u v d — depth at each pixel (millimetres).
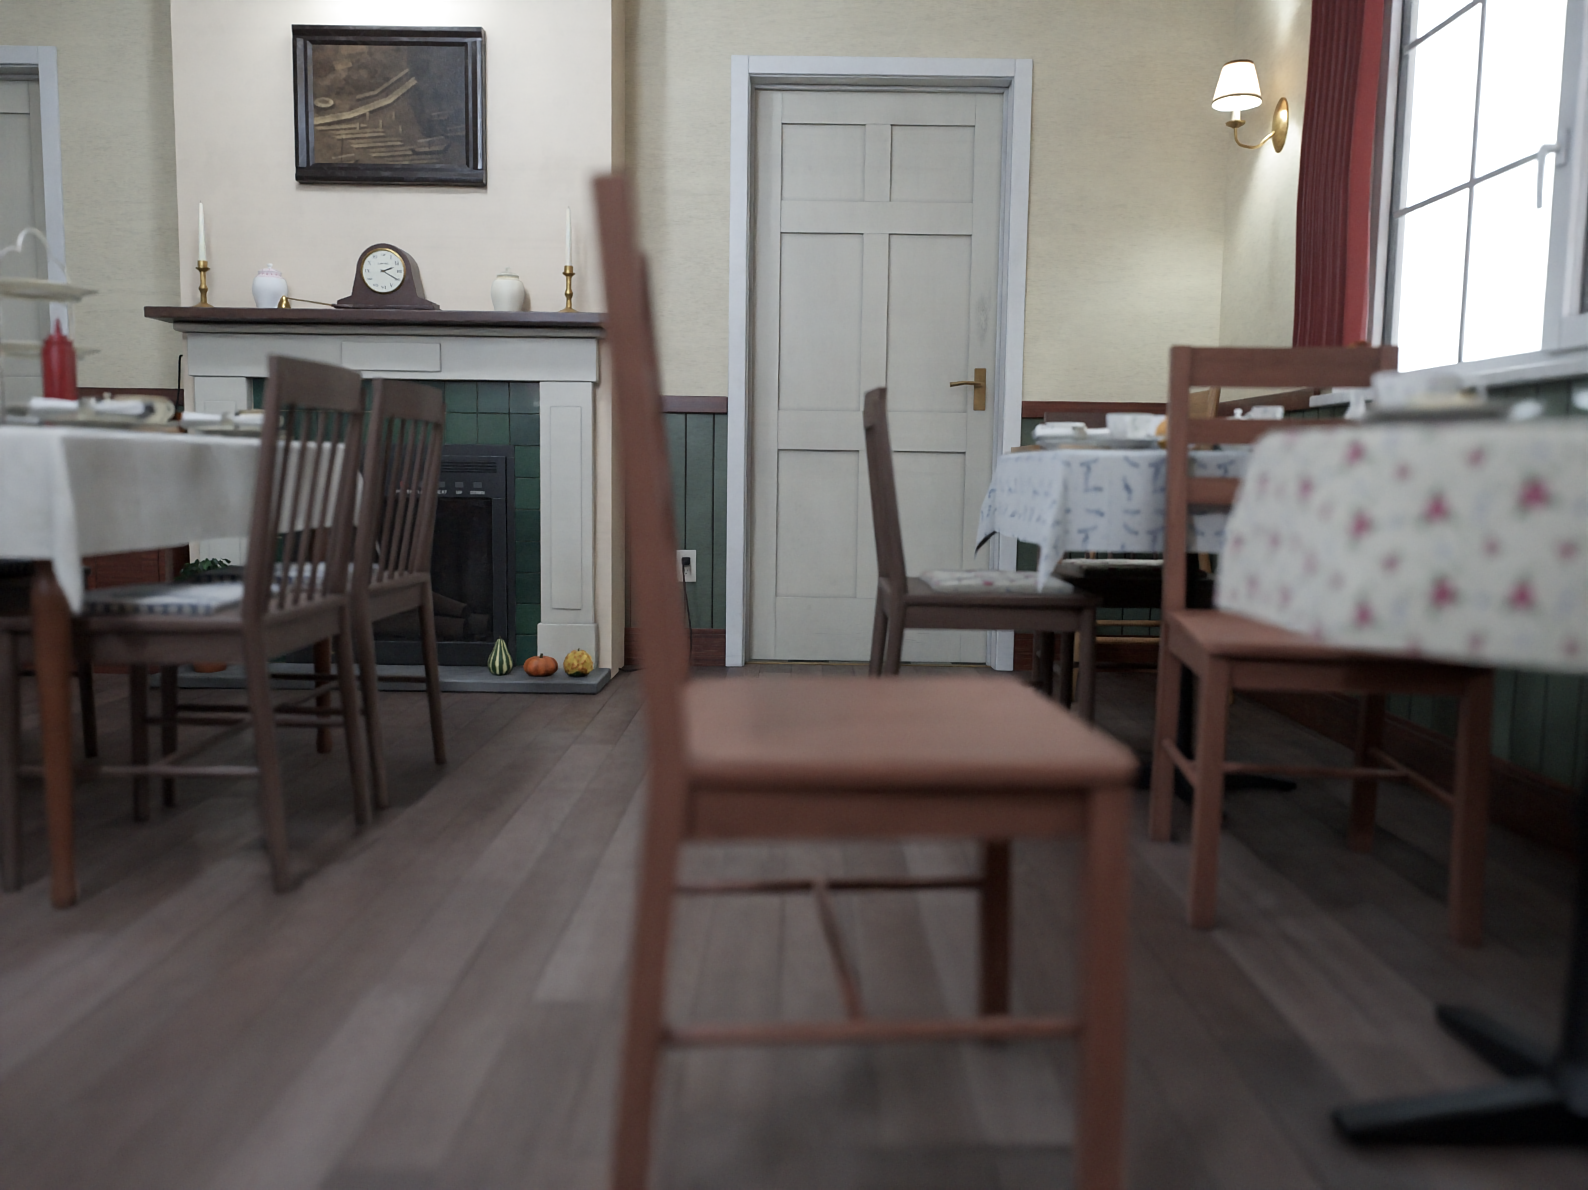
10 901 1869
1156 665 3096
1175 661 2194
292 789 2533
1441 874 2095
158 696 3510
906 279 4186
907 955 1711
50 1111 1271
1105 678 4055
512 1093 1319
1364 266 2905
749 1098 1316
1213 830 1815
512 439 3818
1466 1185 1174
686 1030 1042
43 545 1731
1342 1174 1189
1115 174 4029
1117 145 4020
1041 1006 1554
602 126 3732
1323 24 3083
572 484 3792
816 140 4142
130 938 1732
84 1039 1430
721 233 4055
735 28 3990
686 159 4032
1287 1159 1215
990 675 4081
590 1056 1405
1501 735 2416
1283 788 2630
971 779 1021
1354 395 2322
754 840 1026
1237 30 3950
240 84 3725
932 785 1035
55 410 1981
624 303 965
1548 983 1648
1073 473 2224
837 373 4219
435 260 3774
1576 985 1236
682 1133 1245
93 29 4002
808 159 4149
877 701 1281
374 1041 1434
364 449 3819
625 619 4186
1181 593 2176
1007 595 2407
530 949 1713
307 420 1970
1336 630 1046
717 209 4048
